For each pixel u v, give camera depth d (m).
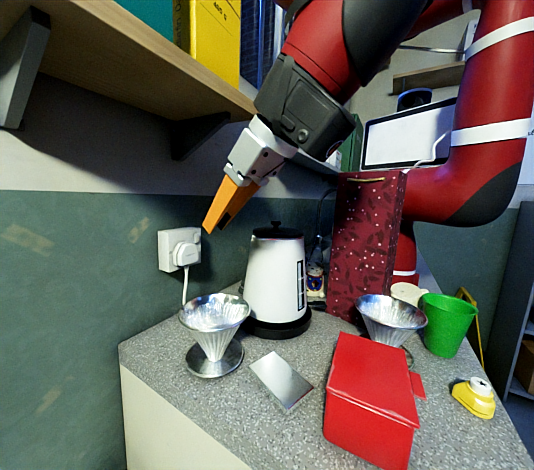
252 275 0.460
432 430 0.278
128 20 0.206
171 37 0.258
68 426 0.355
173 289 0.502
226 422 0.276
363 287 0.482
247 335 0.449
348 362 0.289
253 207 0.751
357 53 0.173
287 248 0.437
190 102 0.352
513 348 1.285
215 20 0.326
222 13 0.336
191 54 0.307
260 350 0.407
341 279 0.515
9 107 0.234
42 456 0.330
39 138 0.287
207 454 0.304
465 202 0.424
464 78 0.399
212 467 0.301
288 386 0.320
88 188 0.340
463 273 1.607
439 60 1.536
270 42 2.148
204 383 0.331
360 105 1.817
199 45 0.307
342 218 0.501
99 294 0.371
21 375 0.300
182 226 0.503
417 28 0.431
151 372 0.355
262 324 0.448
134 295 0.424
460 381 0.357
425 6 0.191
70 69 0.269
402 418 0.218
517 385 1.320
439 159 0.546
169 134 0.447
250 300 0.462
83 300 0.352
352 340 0.334
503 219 1.468
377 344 0.328
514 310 1.326
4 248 0.272
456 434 0.275
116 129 0.363
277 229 0.473
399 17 0.163
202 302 0.406
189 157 0.496
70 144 0.315
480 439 0.270
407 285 0.502
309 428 0.274
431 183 0.468
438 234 1.655
